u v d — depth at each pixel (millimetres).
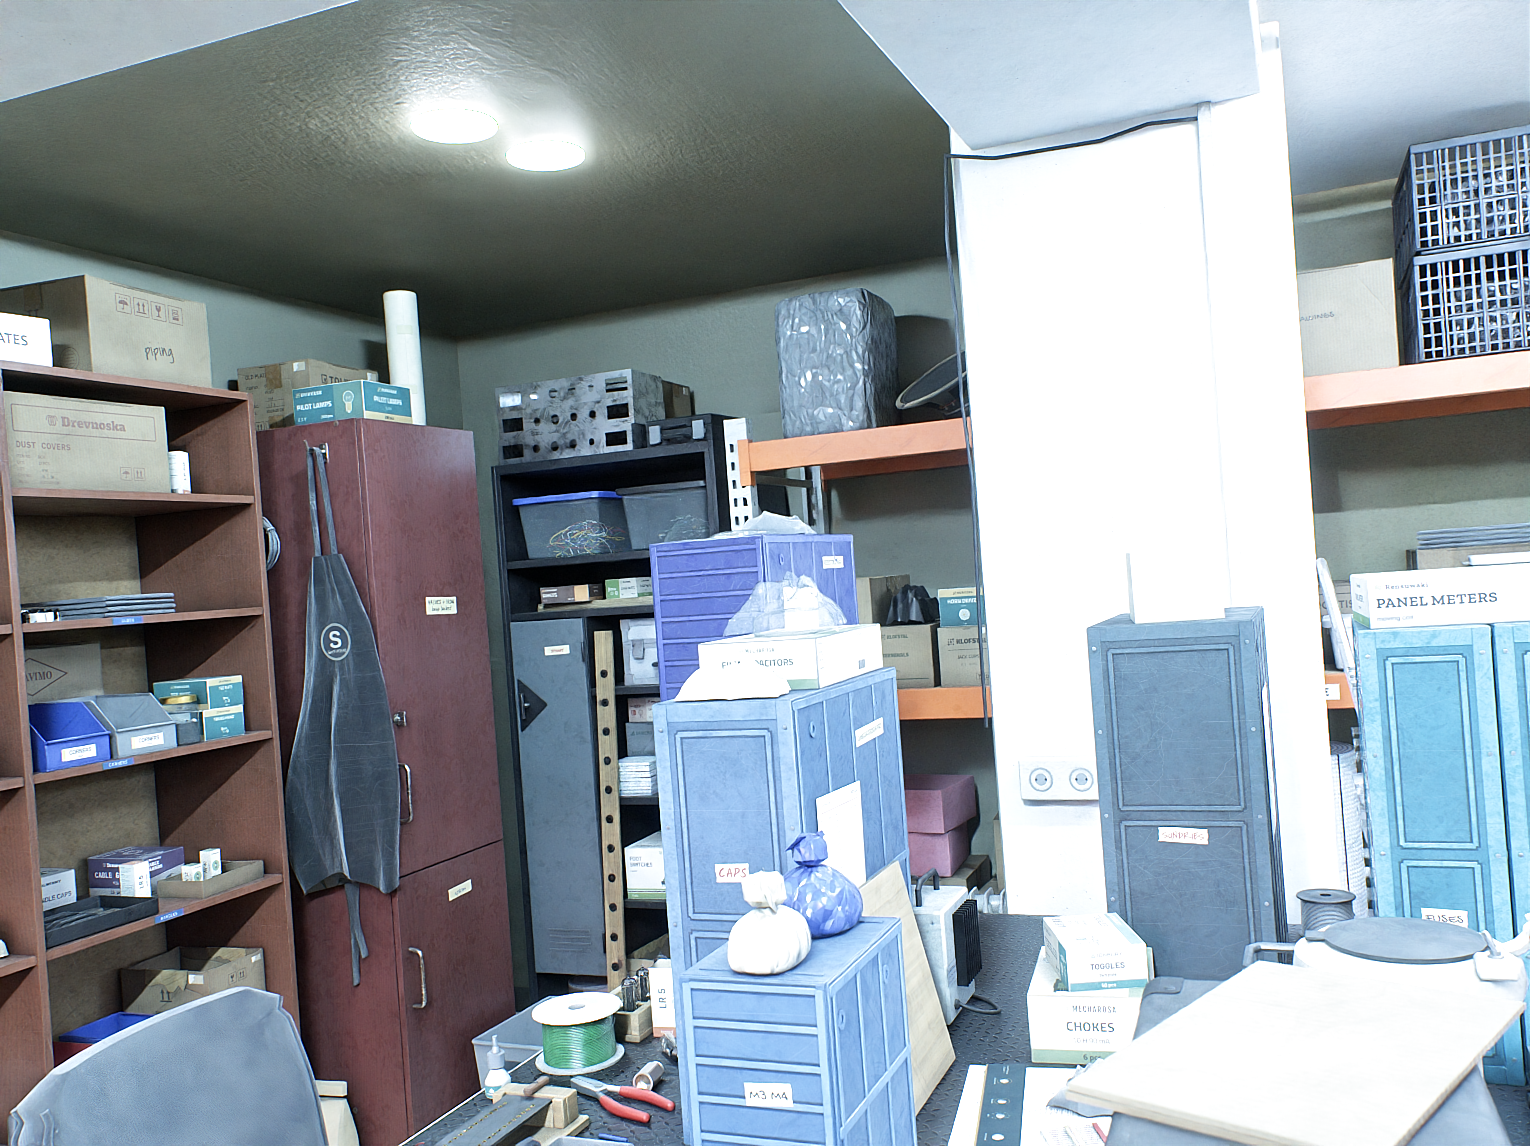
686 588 2062
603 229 3415
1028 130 2498
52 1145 1434
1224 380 2415
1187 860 1794
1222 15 2028
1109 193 2499
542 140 2712
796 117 2685
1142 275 2481
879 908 1590
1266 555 2413
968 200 2602
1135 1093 695
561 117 2588
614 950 3798
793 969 1211
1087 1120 1467
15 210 2932
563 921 3907
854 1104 1203
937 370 3612
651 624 3838
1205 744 1780
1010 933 2216
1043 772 2541
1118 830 1828
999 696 2611
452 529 3602
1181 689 1790
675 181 3052
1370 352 3051
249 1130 1699
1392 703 1517
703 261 3835
